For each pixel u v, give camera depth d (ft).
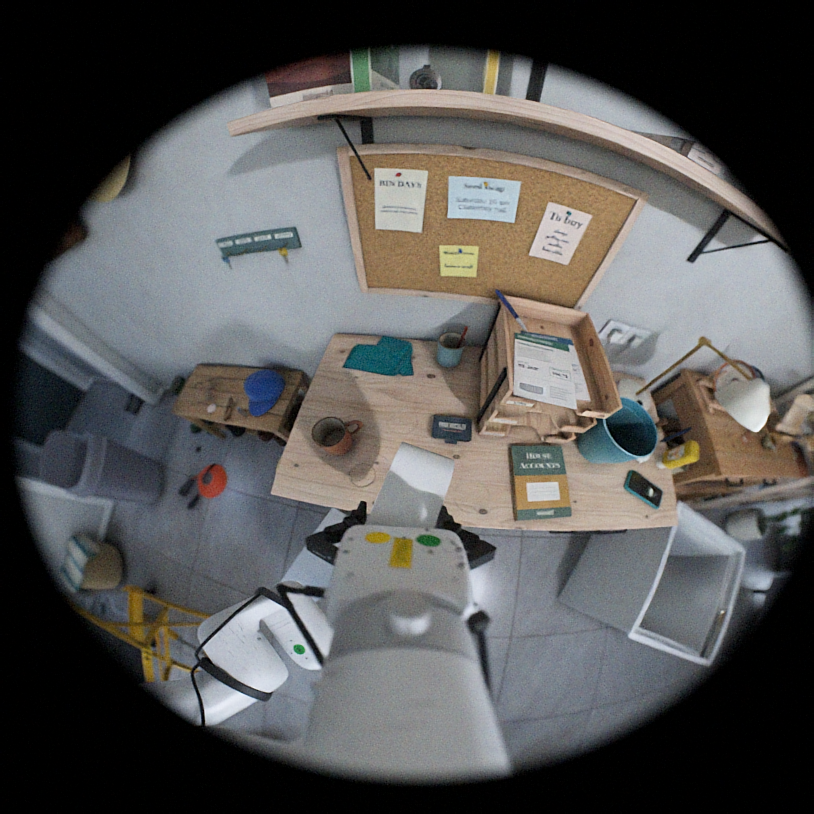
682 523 2.389
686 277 1.341
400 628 0.258
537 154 0.925
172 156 0.794
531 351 1.833
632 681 2.274
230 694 0.508
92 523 2.955
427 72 0.422
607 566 2.895
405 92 0.443
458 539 0.642
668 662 2.326
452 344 2.493
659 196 0.895
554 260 1.581
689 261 1.196
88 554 2.225
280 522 3.881
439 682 0.192
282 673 0.726
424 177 1.167
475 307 2.241
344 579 0.430
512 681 2.602
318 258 1.867
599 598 2.538
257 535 3.732
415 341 2.698
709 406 1.930
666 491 1.912
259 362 3.589
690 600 2.162
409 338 2.787
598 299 1.850
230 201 1.277
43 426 3.520
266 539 3.714
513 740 1.921
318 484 1.941
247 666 0.646
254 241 1.631
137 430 4.545
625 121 0.563
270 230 1.554
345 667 0.214
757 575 2.837
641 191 0.895
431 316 2.431
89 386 5.167
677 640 1.831
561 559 3.666
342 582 0.421
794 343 1.260
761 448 1.718
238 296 2.294
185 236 1.504
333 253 1.818
